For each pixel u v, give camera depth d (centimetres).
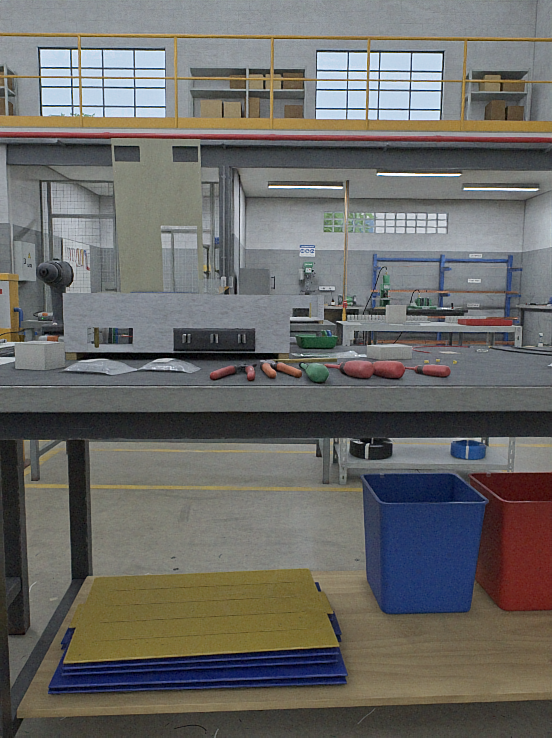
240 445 400.1
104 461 358.6
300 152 756.8
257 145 742.7
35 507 280.7
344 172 909.7
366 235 1155.6
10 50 1117.1
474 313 1172.9
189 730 138.4
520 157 756.5
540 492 173.4
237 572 157.9
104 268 1165.0
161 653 122.0
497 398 102.1
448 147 742.4
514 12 1105.8
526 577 152.3
